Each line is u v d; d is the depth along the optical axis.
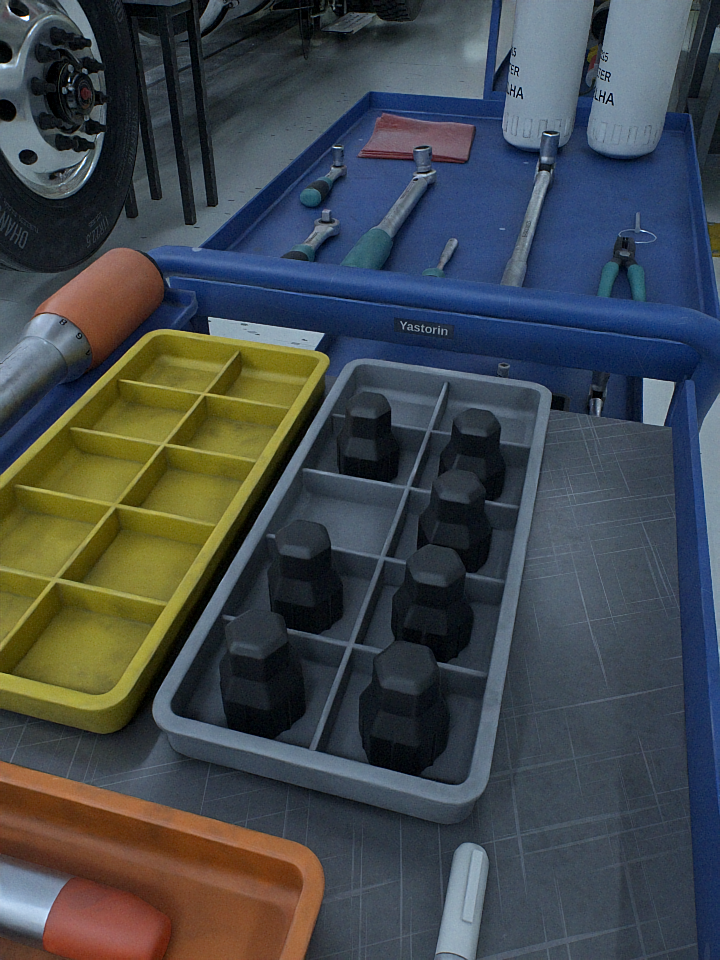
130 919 0.297
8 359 0.564
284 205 1.089
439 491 0.442
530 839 0.350
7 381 0.548
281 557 0.407
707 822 0.331
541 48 1.164
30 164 2.357
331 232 0.990
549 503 0.526
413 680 0.340
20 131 2.261
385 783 0.337
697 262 0.946
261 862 0.319
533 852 0.346
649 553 0.490
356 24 4.840
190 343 0.641
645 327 0.642
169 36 2.868
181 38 3.594
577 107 1.377
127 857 0.338
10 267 2.434
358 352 1.456
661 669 0.422
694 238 1.003
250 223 1.025
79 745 0.385
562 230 1.025
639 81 1.156
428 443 0.546
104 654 0.421
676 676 0.419
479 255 0.963
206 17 3.510
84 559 0.460
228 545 0.477
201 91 3.173
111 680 0.408
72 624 0.437
